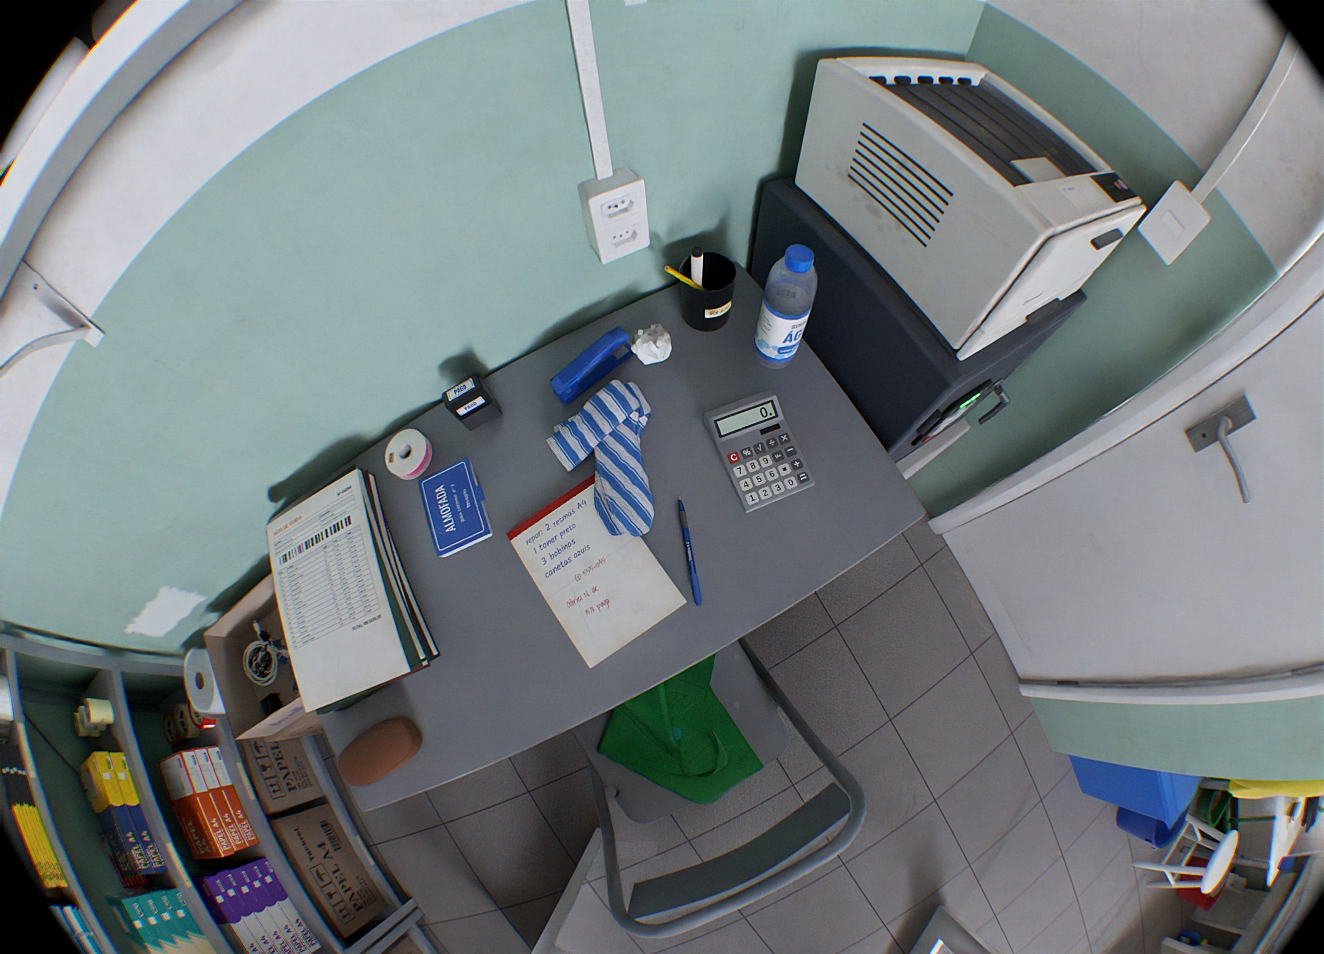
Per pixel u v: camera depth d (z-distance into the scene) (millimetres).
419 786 509
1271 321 227
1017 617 1126
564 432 646
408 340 551
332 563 537
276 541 546
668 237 649
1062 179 329
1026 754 1124
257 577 741
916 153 372
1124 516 660
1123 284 479
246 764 796
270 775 849
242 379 408
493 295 575
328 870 799
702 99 444
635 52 351
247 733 594
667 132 472
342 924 679
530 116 372
